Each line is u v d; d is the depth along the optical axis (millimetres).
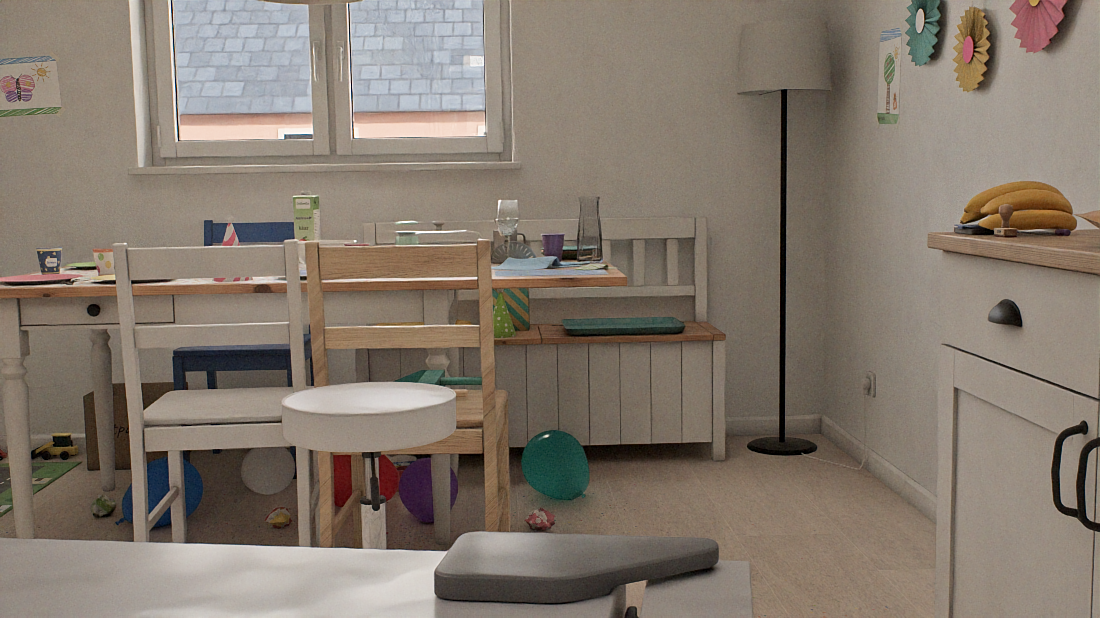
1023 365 1891
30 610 431
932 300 3452
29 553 498
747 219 4551
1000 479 2006
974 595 2128
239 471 4184
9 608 433
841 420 4406
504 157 4650
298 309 2776
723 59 4478
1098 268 1598
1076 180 2578
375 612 424
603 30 4443
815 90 4371
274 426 2841
